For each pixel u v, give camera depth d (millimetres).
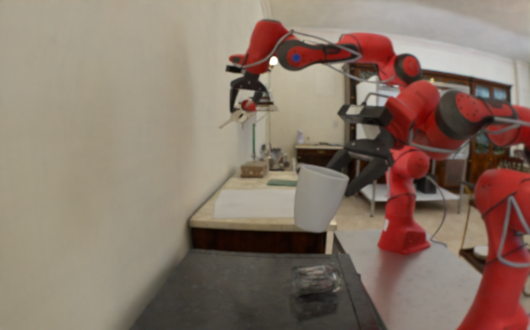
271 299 605
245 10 2184
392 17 3921
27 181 299
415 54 4842
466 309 554
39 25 284
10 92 256
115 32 491
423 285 717
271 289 648
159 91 738
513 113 462
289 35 872
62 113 371
